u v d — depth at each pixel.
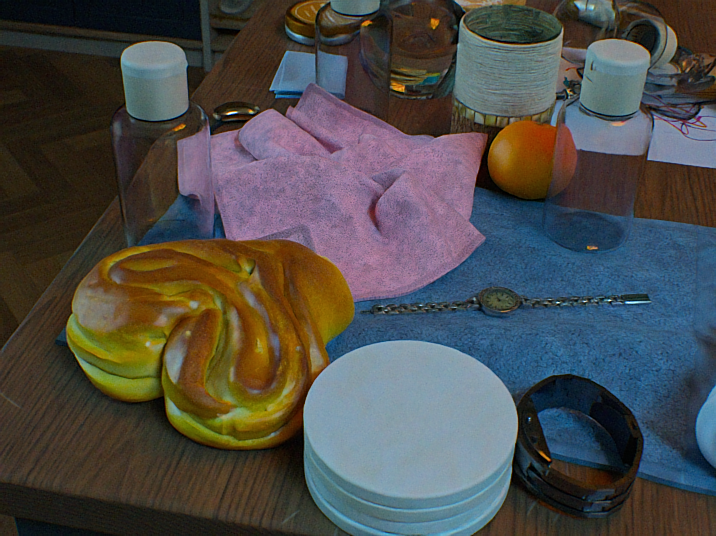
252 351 0.510
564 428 0.525
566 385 0.521
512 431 0.470
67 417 0.526
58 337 0.572
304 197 0.656
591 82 0.603
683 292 0.625
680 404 0.541
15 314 2.026
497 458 0.457
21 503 0.499
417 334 0.571
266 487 0.491
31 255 2.193
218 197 0.655
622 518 0.482
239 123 0.797
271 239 0.579
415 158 0.696
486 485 0.453
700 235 0.678
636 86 0.598
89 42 3.029
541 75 0.710
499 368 0.554
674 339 0.567
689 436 0.523
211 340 0.508
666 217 0.703
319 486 0.473
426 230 0.629
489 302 0.602
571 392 0.523
